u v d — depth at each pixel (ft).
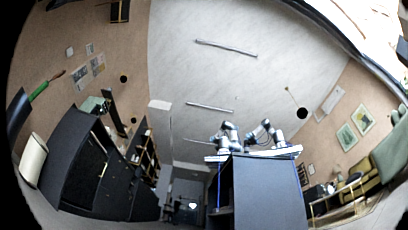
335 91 7.890
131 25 4.686
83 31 2.054
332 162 7.358
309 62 7.894
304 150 11.098
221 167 3.178
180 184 21.532
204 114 11.791
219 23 6.706
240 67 8.675
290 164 2.774
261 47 7.605
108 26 3.178
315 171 8.809
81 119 2.322
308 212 6.715
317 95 9.849
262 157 2.736
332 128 8.269
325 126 9.115
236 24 6.708
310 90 9.560
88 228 0.962
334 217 3.093
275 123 12.424
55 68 1.416
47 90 1.256
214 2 5.810
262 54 7.929
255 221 1.682
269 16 6.163
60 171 1.145
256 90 9.904
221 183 4.105
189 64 8.597
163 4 5.710
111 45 3.864
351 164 5.481
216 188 4.515
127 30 4.555
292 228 1.561
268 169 2.569
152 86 9.729
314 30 6.209
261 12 6.054
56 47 1.200
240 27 6.822
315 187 7.290
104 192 2.687
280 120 12.122
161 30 6.877
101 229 1.407
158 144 13.987
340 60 7.228
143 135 9.228
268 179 2.383
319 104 10.230
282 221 1.692
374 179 2.319
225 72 8.980
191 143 15.096
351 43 4.343
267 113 11.522
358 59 5.147
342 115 7.405
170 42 7.481
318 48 7.028
